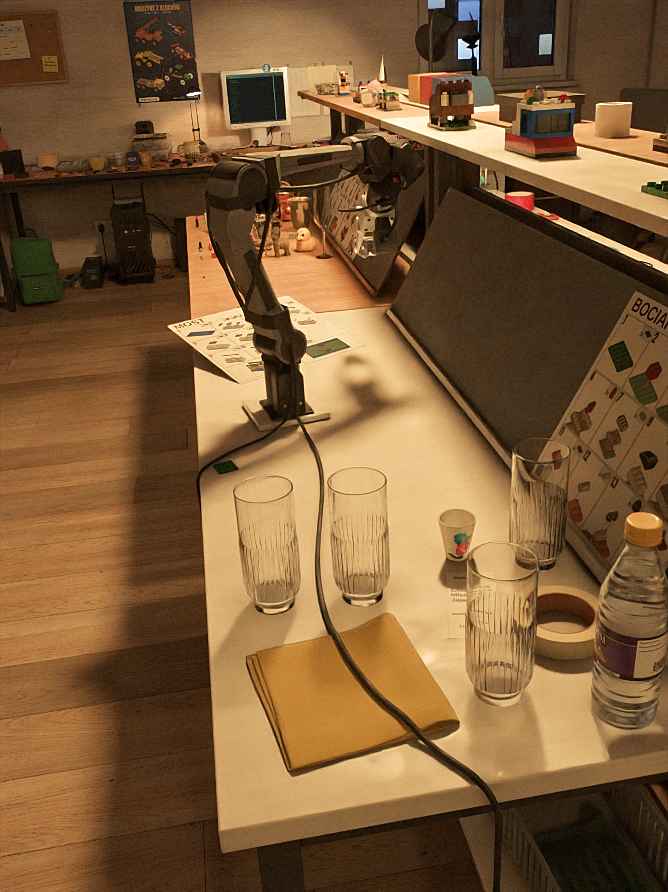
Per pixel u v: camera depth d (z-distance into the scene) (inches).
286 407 58.86
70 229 224.56
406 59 221.39
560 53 231.23
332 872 60.29
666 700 33.34
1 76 206.90
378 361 69.95
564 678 34.77
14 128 212.45
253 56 214.95
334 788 30.29
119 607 90.47
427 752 31.58
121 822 65.18
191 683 79.02
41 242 198.17
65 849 63.25
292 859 31.13
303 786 30.45
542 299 54.81
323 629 38.50
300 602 40.45
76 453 125.98
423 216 113.64
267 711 33.77
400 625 37.77
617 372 44.81
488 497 48.59
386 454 54.30
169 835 63.89
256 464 53.99
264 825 29.12
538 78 233.79
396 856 61.20
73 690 79.01
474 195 78.19
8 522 108.31
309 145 199.94
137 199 213.32
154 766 70.10
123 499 112.29
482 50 227.53
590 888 48.32
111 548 101.31
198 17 209.27
